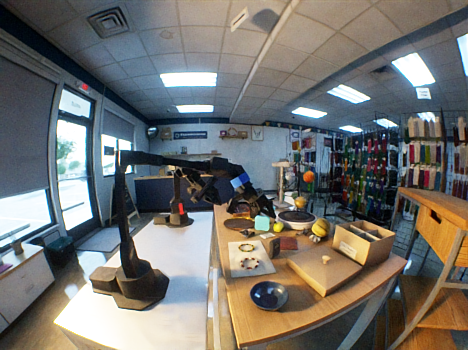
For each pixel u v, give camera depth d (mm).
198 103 4004
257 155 6086
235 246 636
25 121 523
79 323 181
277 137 6140
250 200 499
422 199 519
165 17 981
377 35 821
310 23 1022
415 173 1209
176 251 661
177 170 622
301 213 926
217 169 437
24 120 504
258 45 1734
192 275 504
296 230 794
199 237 820
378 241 397
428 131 947
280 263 512
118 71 1774
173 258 602
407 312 352
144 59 1708
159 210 3564
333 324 791
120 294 341
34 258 517
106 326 220
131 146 3886
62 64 756
